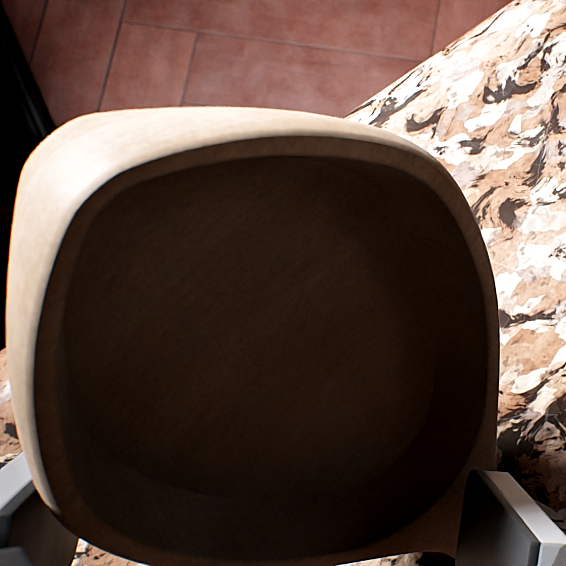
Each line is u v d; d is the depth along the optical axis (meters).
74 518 0.099
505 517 0.117
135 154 0.080
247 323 0.119
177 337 0.112
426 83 0.182
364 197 0.120
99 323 0.101
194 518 0.120
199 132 0.085
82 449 0.103
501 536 0.118
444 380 0.143
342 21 1.201
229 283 0.113
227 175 0.103
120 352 0.106
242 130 0.088
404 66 1.187
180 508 0.119
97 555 0.154
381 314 0.134
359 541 0.135
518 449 0.161
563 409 0.163
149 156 0.080
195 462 0.122
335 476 0.140
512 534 0.113
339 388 0.135
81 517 0.100
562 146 0.177
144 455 0.115
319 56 1.186
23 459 0.109
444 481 0.142
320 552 0.130
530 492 0.159
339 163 0.111
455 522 0.147
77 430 0.102
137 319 0.105
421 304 0.137
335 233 0.121
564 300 0.169
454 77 0.181
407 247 0.130
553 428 0.162
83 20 1.188
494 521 0.122
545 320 0.167
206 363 0.117
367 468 0.144
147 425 0.114
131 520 0.108
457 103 0.178
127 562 0.154
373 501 0.141
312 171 0.112
